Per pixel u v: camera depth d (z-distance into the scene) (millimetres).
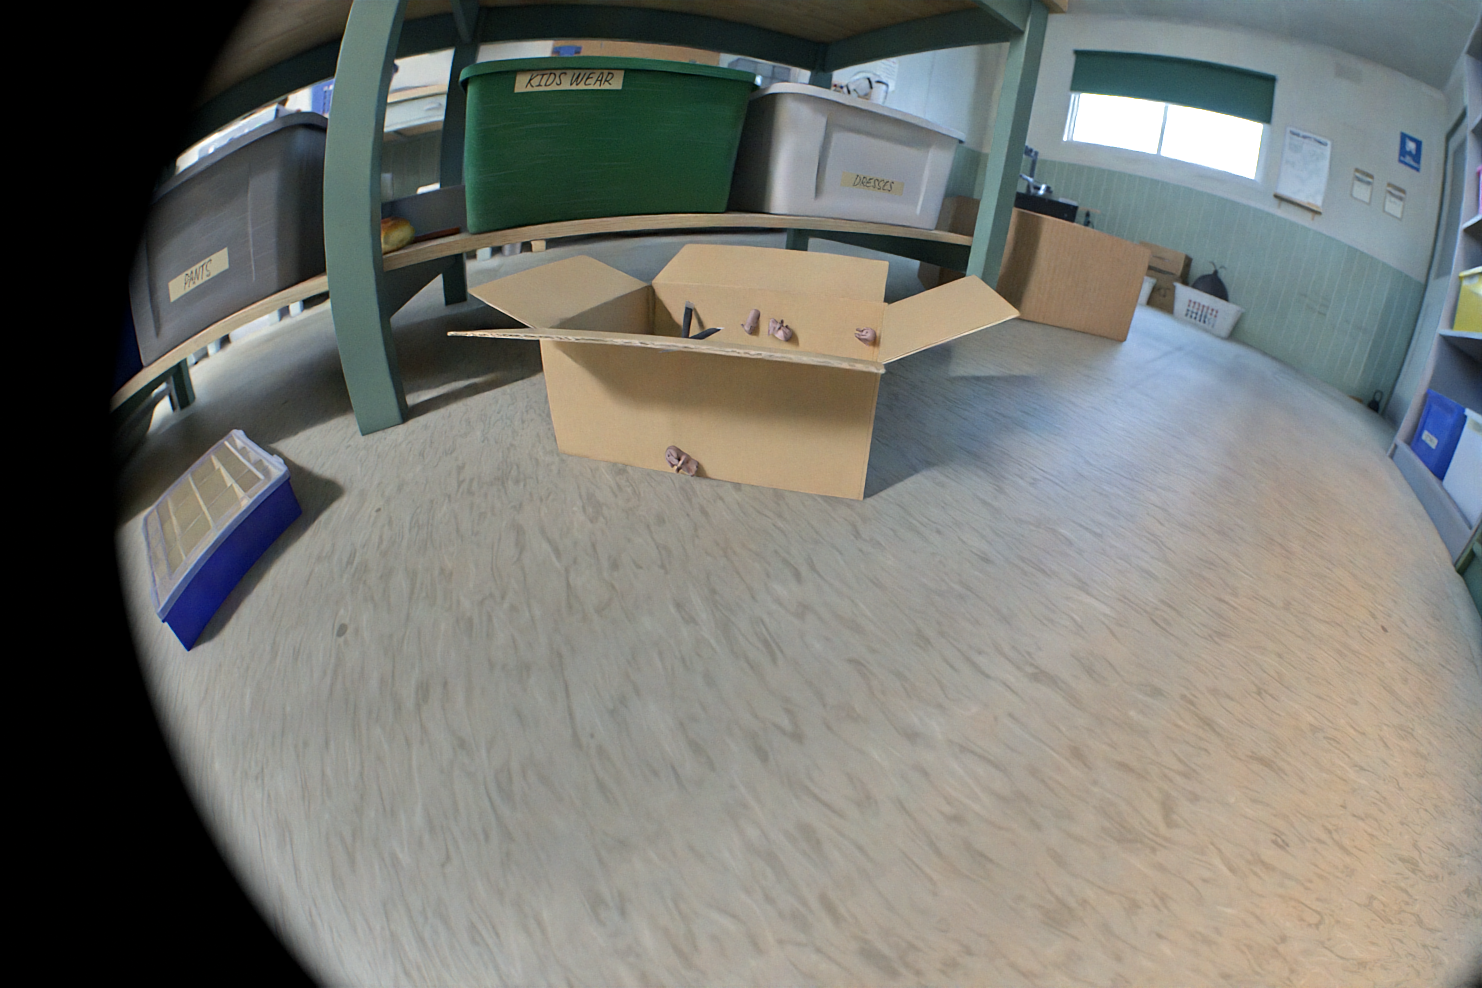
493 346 553
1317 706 215
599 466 350
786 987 85
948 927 118
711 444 350
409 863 54
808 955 100
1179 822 158
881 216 818
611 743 162
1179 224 2906
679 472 363
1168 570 351
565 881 95
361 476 237
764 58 1031
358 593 152
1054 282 1168
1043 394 690
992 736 209
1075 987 87
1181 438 642
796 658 236
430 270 507
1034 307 1201
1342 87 1468
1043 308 1203
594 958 69
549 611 215
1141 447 578
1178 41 2248
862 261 563
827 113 625
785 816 156
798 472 364
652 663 210
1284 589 339
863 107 643
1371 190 1658
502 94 290
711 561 287
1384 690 214
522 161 363
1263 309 2616
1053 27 2929
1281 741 194
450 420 355
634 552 277
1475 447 457
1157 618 298
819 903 122
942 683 236
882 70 2835
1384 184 1557
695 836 137
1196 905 113
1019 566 335
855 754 191
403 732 107
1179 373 1078
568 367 312
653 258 1425
